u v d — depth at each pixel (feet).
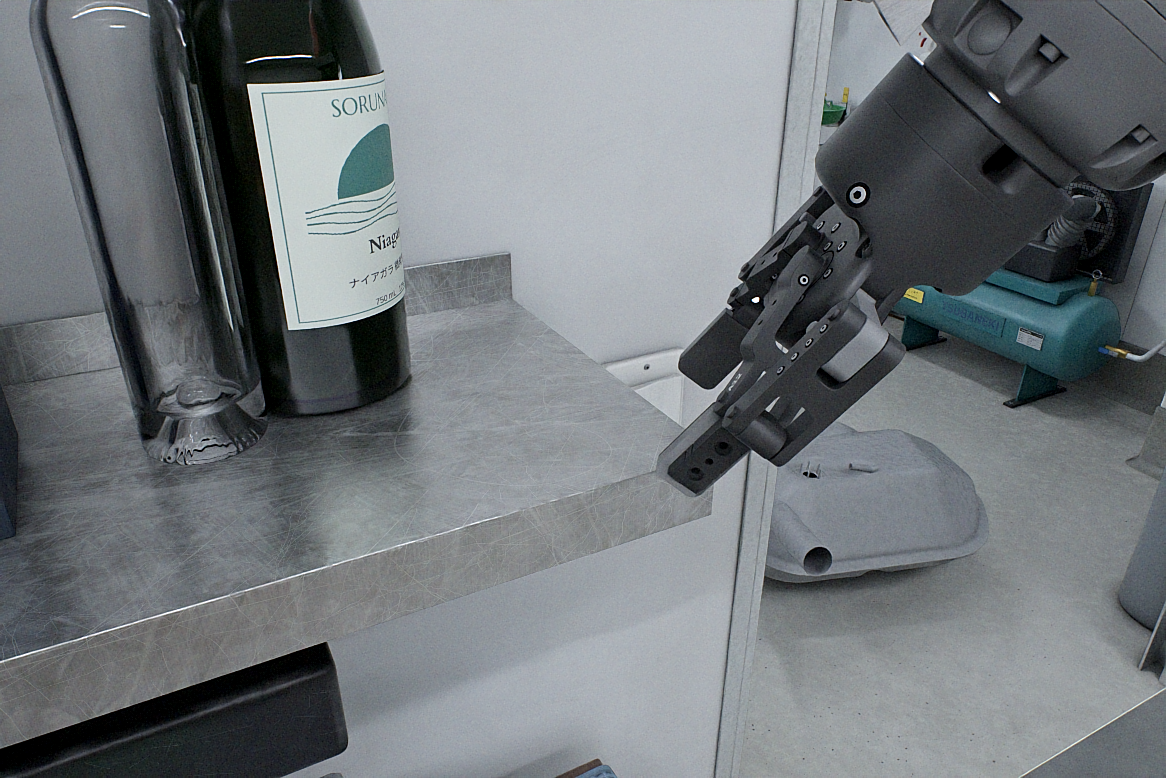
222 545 0.990
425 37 1.481
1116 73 0.721
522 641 2.208
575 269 1.823
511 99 1.601
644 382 2.012
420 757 2.201
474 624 2.102
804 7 1.816
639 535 1.180
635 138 1.763
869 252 0.896
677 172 1.847
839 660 6.885
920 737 6.183
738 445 0.988
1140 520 8.691
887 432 8.067
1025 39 0.745
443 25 1.487
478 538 1.044
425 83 1.513
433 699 2.139
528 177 1.683
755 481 2.376
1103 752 6.066
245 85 1.075
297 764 1.318
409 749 2.170
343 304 1.215
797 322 0.968
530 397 1.345
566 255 1.798
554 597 2.199
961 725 6.284
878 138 0.874
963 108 0.814
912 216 0.861
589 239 1.809
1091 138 0.762
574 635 2.295
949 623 7.286
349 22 1.140
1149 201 10.404
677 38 1.716
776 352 0.968
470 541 1.039
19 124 1.255
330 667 1.281
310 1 1.079
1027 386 11.042
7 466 1.067
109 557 0.969
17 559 0.965
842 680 6.688
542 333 1.591
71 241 1.348
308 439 1.220
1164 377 10.660
